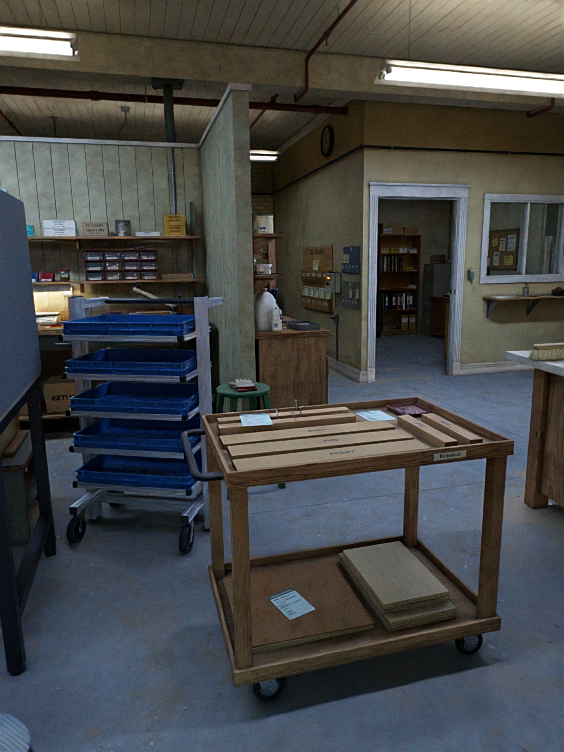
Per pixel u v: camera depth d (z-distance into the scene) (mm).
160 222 4767
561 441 2747
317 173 7136
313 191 7340
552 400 2805
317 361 3669
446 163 5951
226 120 3416
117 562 2491
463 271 6237
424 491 3213
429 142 5854
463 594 1960
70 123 7019
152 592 2258
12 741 1239
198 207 4828
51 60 4260
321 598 1912
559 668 1803
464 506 3008
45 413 4317
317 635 1731
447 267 9772
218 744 1536
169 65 4487
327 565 2121
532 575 2338
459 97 5200
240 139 3239
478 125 5966
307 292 7835
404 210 10054
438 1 3888
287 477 1484
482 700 1676
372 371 6162
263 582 2014
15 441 2836
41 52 3361
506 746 1516
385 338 9769
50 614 2125
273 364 3591
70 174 4510
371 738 1548
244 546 1503
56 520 2916
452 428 1785
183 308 4908
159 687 1748
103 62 4357
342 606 1866
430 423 1903
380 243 9735
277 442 1712
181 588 2283
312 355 3652
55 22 4128
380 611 1813
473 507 2994
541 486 2931
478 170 6067
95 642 1962
